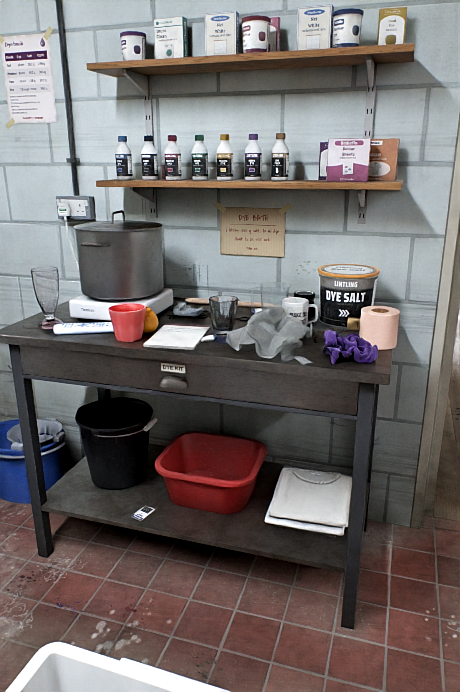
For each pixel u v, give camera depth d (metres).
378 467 2.118
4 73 2.072
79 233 1.738
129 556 2.012
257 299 2.054
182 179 1.945
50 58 2.001
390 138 1.689
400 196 1.796
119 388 1.673
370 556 2.005
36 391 2.509
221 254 2.040
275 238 1.955
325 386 1.470
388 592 1.841
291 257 1.966
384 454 2.094
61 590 1.855
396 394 2.009
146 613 1.759
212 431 2.294
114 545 2.070
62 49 1.956
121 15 1.882
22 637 1.673
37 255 2.281
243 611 1.767
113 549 2.048
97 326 1.700
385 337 1.535
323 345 1.586
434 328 1.893
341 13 1.534
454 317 1.984
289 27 1.740
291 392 1.505
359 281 1.688
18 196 2.221
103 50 1.937
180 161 1.852
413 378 1.971
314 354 1.514
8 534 2.132
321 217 1.891
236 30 1.721
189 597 1.824
